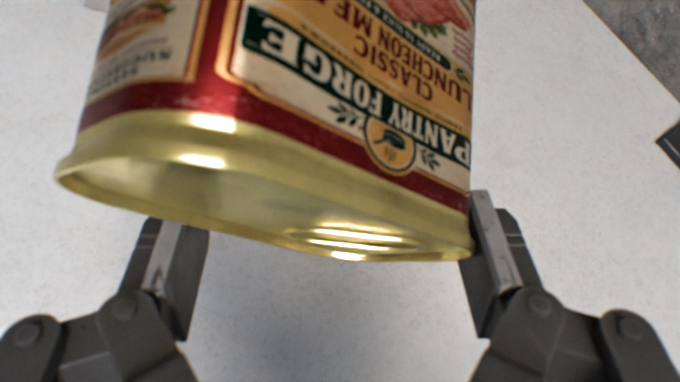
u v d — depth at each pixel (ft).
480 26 1.766
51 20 1.451
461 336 1.331
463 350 1.318
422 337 1.310
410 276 1.367
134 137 0.266
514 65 1.727
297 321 1.265
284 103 0.293
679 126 1.717
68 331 0.372
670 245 1.571
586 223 1.541
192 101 0.271
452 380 1.283
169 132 0.264
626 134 1.708
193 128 0.266
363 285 1.332
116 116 0.286
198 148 0.259
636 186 1.632
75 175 0.354
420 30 0.409
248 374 1.196
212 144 0.264
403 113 0.379
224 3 0.288
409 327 1.313
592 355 0.365
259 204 0.382
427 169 0.394
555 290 1.435
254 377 1.196
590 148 1.655
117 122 0.283
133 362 0.336
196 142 0.263
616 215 1.574
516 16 1.819
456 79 0.442
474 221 0.451
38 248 1.211
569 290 1.443
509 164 1.568
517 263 0.431
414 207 0.374
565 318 0.370
